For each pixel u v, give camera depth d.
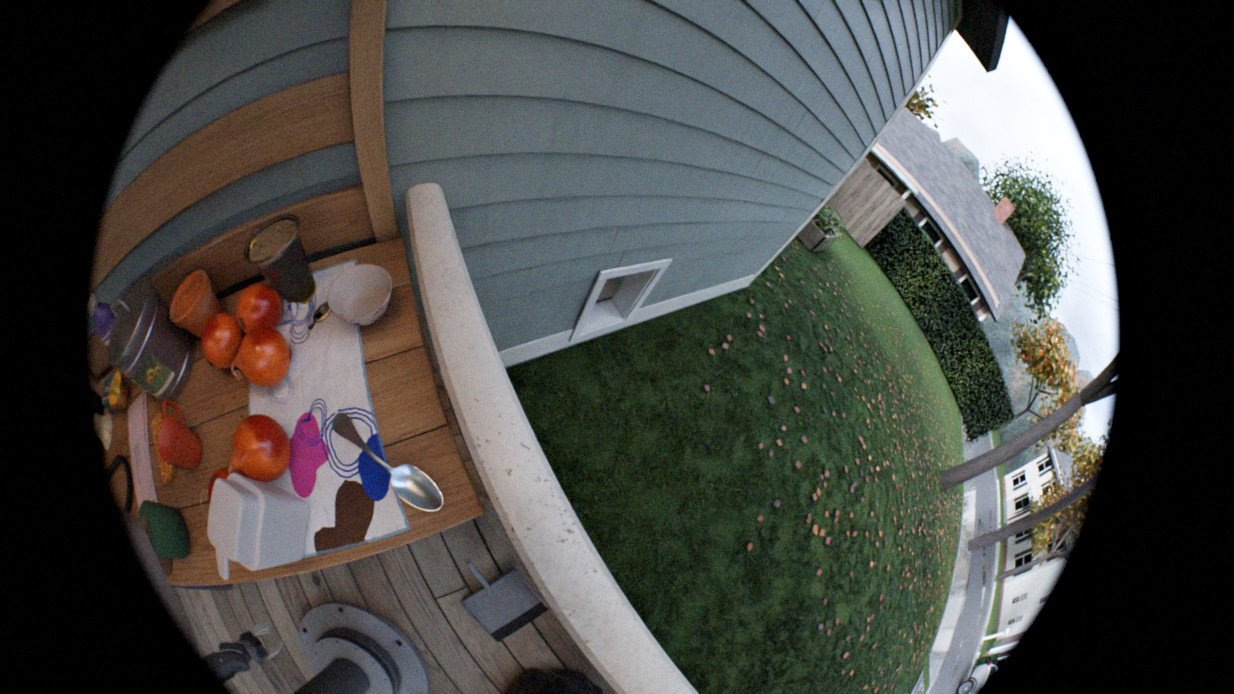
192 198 0.113
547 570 0.225
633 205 0.803
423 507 0.260
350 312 0.334
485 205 0.565
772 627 0.926
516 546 0.238
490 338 0.345
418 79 0.280
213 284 0.223
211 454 0.148
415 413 0.318
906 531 1.514
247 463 0.146
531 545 0.234
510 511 0.247
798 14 0.350
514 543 0.240
